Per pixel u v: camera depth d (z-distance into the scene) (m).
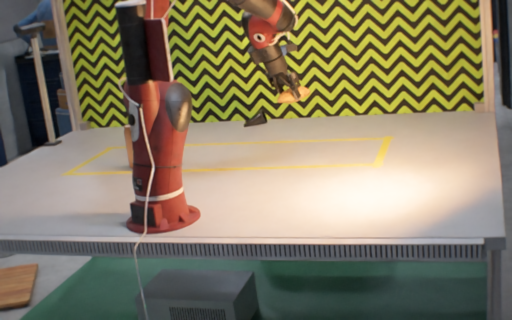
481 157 2.238
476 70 2.793
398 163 2.281
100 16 3.196
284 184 2.211
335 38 2.921
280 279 3.011
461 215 1.794
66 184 2.495
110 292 3.073
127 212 2.125
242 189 2.211
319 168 2.329
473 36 2.757
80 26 3.240
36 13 6.239
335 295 2.811
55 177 2.603
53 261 4.104
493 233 1.660
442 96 2.863
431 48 2.820
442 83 2.848
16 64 6.835
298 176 2.273
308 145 2.620
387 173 2.196
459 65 2.807
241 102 3.123
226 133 2.951
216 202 2.121
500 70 6.658
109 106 3.318
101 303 2.977
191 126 3.156
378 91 2.934
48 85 6.806
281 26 2.210
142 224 1.968
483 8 2.677
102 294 3.061
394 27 2.838
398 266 2.992
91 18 3.212
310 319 2.649
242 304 2.617
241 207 2.052
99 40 3.233
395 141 2.536
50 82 6.809
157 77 1.869
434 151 2.362
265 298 2.858
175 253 1.872
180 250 1.865
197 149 2.752
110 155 2.824
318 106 3.028
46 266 4.042
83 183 2.482
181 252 1.866
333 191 2.093
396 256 1.699
